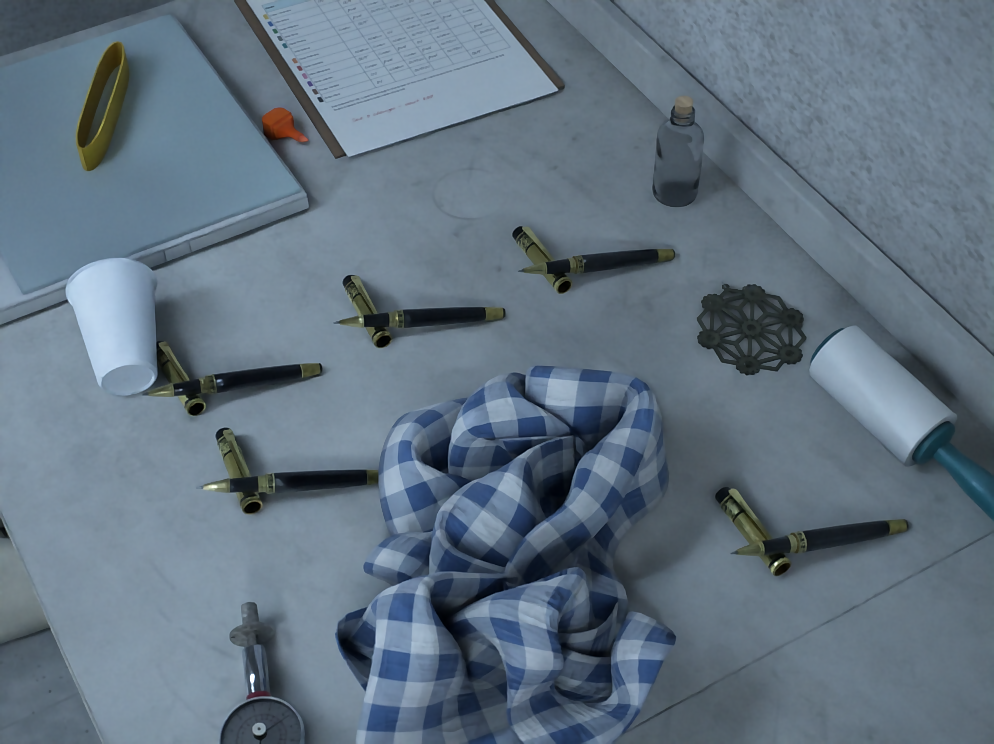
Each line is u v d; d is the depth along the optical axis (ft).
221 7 4.994
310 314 4.069
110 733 3.254
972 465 3.585
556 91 4.668
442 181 4.419
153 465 3.734
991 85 3.392
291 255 4.219
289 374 3.876
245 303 4.098
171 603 3.469
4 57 4.824
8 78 4.615
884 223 3.939
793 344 3.985
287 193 4.266
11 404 3.867
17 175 4.320
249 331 4.030
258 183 4.290
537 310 4.073
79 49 4.708
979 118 3.468
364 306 4.020
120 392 3.868
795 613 3.440
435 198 4.371
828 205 4.096
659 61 4.521
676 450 3.753
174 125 4.462
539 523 3.396
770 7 4.016
